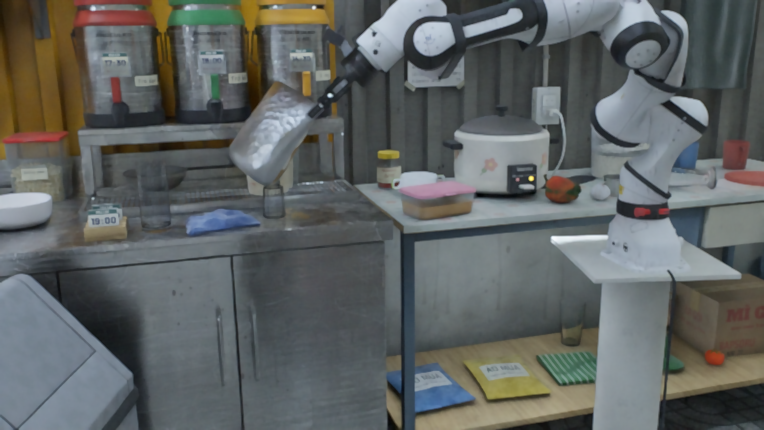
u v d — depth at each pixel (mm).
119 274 1454
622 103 1617
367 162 2262
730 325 2318
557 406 2051
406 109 2257
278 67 1841
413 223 1750
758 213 2030
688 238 2049
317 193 1761
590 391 2134
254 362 1541
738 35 2386
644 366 1748
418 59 1323
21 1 1892
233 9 1804
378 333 1648
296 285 1565
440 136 2287
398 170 2137
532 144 1936
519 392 2096
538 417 2002
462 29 1309
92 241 1451
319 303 1590
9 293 1191
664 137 1631
